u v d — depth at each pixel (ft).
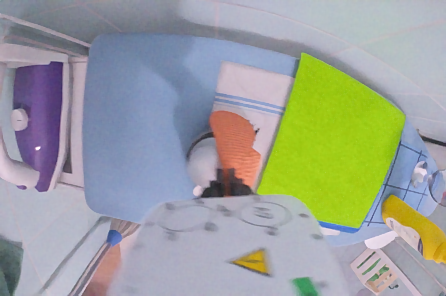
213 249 0.243
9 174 0.622
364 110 0.850
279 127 0.921
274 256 0.221
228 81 0.847
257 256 0.222
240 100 0.877
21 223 1.053
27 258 1.095
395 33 0.400
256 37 0.927
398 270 3.100
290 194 1.021
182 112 0.900
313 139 0.915
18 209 1.021
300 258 0.215
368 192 1.024
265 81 0.844
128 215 1.099
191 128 0.927
